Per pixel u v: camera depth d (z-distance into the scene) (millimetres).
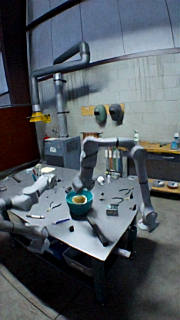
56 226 932
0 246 1754
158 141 2663
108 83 2857
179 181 2631
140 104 2650
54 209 1114
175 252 1486
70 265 1264
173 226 1893
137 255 1550
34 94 2730
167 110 2426
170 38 2126
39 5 3245
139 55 2372
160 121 2545
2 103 5089
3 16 2981
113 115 2791
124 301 1060
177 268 1284
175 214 2121
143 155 705
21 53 3720
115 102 2898
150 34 2264
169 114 2427
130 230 867
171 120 2436
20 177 1752
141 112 2686
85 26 2865
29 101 4215
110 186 1391
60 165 3313
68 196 1083
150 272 1312
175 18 1933
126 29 2453
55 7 2870
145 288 1152
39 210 1109
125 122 2906
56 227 923
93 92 3082
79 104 3351
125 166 3171
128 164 3015
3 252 1659
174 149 2166
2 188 1494
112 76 2765
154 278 1237
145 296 1073
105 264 1276
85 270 1146
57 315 962
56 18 3148
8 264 1488
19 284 1250
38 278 1339
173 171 2651
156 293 1078
